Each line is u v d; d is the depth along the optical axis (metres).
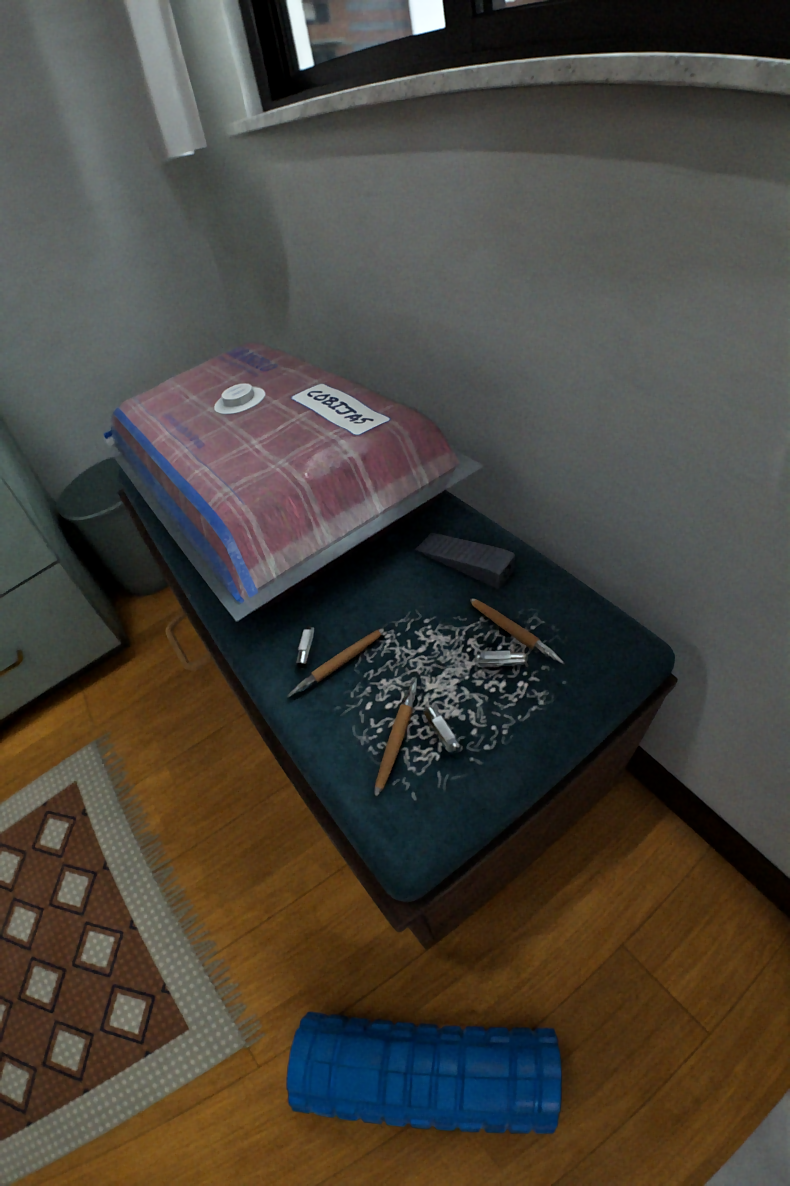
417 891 0.408
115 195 0.974
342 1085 0.523
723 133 0.280
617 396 0.520
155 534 0.774
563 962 0.689
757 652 0.526
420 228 0.606
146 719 1.099
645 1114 0.521
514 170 0.449
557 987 0.667
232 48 0.641
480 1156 0.526
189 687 1.141
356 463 0.567
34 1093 0.611
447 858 0.417
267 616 0.620
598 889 0.751
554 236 0.464
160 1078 0.634
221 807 0.944
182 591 0.748
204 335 1.304
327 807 0.471
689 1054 0.562
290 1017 0.691
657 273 0.401
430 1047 0.552
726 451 0.444
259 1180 0.529
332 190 0.693
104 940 0.791
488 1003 0.669
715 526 0.499
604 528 0.646
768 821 0.625
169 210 1.062
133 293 1.135
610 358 0.499
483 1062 0.524
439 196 0.548
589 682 0.498
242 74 0.679
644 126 0.324
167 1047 0.667
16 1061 0.646
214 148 0.881
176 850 0.896
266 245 0.951
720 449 0.449
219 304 1.276
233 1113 0.598
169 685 1.152
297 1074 0.536
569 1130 0.530
